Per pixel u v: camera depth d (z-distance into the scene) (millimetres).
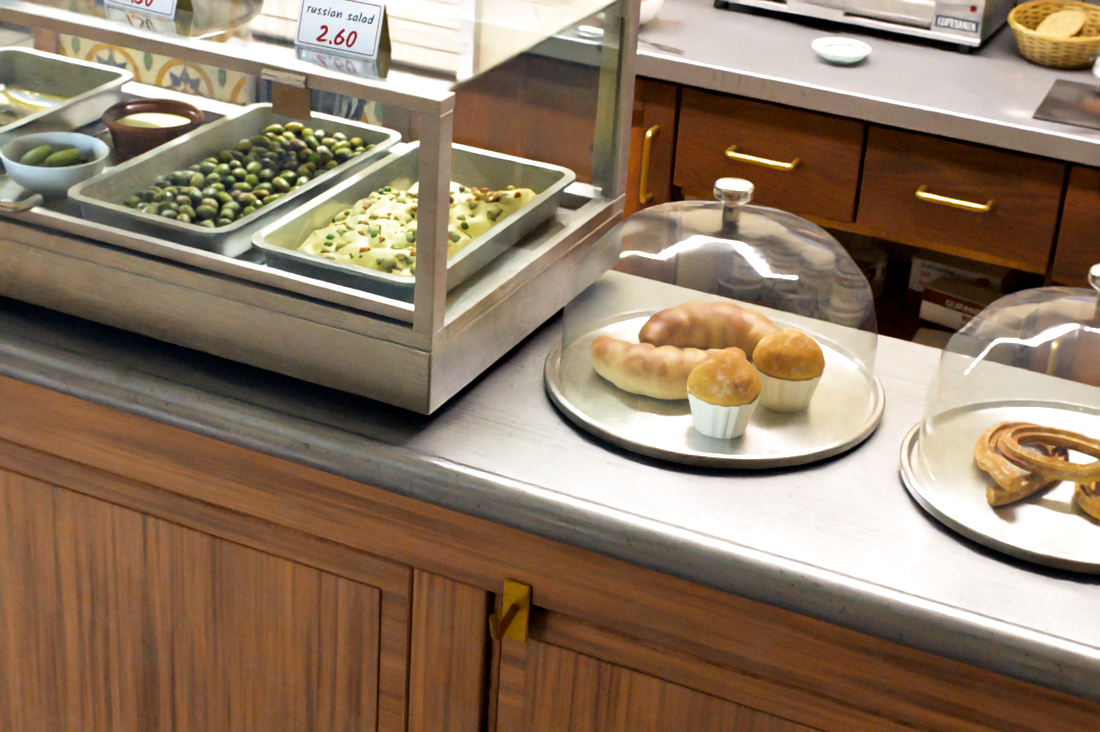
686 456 1611
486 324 1707
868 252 3575
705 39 3360
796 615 1520
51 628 1912
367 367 1654
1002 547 1515
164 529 1798
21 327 1781
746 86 3213
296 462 1647
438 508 1635
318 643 1766
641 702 1632
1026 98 3168
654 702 1626
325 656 1768
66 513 1846
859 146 3176
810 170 3228
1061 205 3093
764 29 3436
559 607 1617
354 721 1781
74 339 1765
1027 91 3202
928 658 1483
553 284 1823
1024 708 1462
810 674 1534
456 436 1643
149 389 1693
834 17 3418
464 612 1668
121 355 1742
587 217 1869
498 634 1603
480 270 1781
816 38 3405
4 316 1799
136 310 1743
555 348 1774
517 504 1562
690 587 1553
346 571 1724
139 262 1722
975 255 3185
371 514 1668
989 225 3129
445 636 1687
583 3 1849
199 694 1856
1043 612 1451
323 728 1801
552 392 1698
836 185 3217
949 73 3266
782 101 3195
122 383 1702
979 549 1527
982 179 3106
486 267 1788
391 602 1714
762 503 1572
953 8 3340
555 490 1570
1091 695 1400
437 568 1658
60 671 1929
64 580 1880
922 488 1580
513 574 1625
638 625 1589
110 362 1726
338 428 1641
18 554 1894
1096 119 3072
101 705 1921
